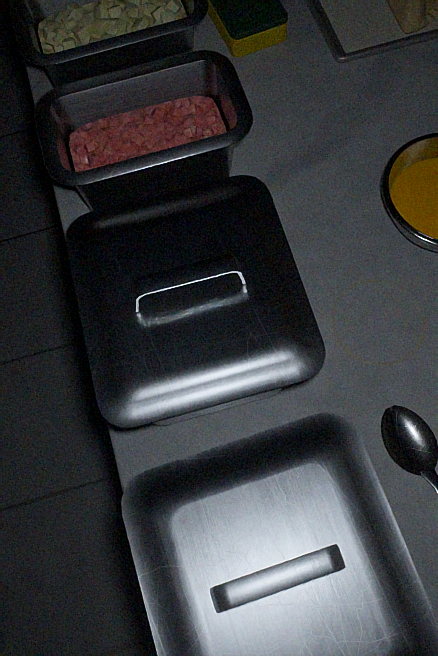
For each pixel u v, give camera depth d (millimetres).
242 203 483
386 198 541
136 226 480
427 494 494
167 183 560
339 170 615
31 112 1822
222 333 442
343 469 402
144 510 400
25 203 1701
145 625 1287
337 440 411
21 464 1428
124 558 1339
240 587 356
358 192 605
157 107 574
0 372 1516
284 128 638
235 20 655
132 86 550
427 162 582
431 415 518
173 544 390
